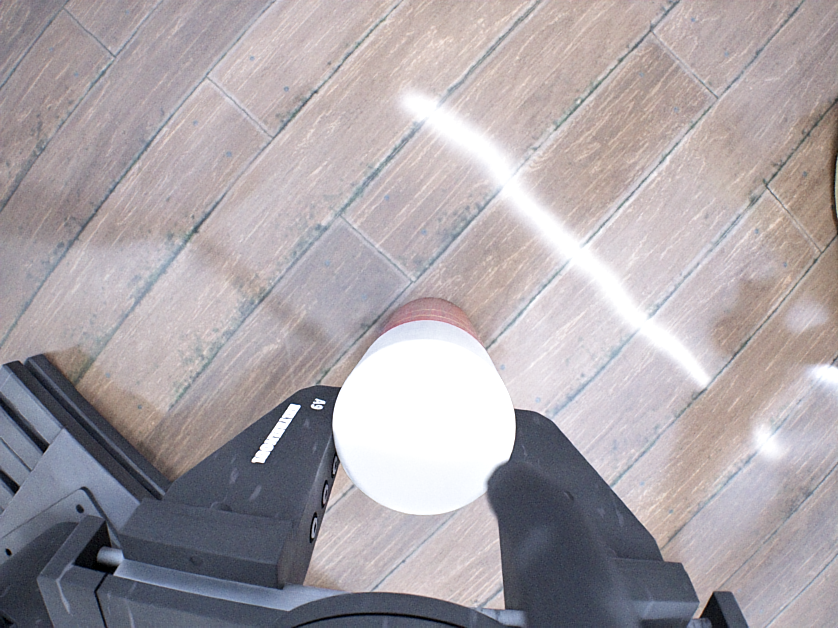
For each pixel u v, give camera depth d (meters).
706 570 0.344
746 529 0.341
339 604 0.092
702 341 0.329
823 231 0.320
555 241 0.326
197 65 0.320
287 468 0.145
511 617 0.114
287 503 0.133
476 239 0.327
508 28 0.314
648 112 0.317
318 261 0.330
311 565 0.350
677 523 0.341
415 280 0.330
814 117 0.313
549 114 0.318
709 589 0.345
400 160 0.323
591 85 0.316
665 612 0.107
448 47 0.316
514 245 0.327
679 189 0.321
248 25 0.317
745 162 0.318
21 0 0.318
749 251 0.323
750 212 0.321
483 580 0.348
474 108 0.319
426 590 0.349
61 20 0.319
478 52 0.316
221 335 0.336
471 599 0.349
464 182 0.324
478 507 0.343
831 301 0.324
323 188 0.326
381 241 0.328
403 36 0.316
